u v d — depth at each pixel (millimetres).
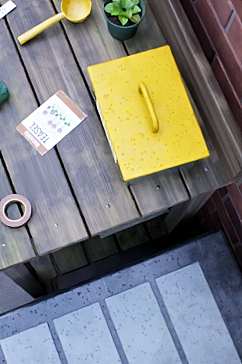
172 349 1231
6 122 1113
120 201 1086
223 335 1244
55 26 1170
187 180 1104
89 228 1071
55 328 1232
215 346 1237
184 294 1262
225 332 1246
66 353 1218
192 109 1051
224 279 1279
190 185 1101
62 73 1145
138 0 1118
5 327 1230
